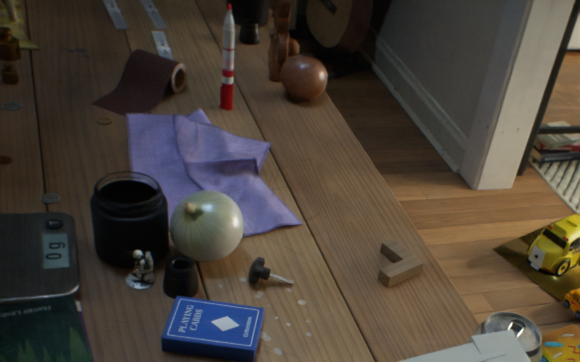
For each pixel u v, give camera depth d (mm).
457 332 823
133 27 1256
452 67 2602
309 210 946
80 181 893
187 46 1242
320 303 813
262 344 747
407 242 936
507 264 2250
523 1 2134
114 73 1118
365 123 2766
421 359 472
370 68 3164
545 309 2116
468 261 2219
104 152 951
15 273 726
